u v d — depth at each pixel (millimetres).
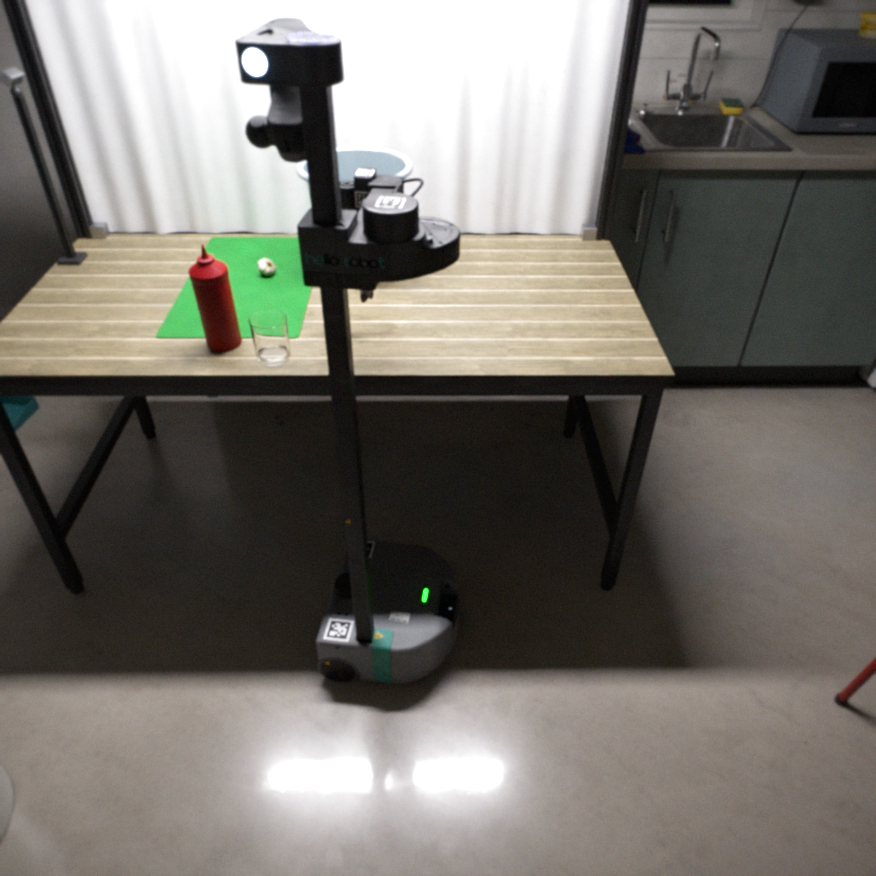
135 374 1519
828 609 1966
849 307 2530
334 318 1143
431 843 1486
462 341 1639
